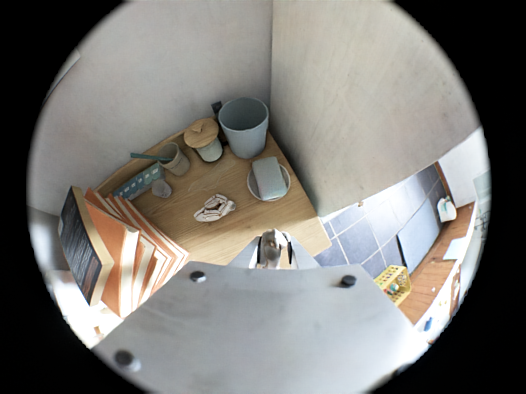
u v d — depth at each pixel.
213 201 0.326
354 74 0.121
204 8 0.118
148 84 0.202
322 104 0.203
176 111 0.296
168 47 0.159
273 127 0.442
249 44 0.219
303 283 0.050
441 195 1.157
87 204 0.158
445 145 0.061
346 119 0.174
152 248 0.195
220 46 0.203
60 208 0.244
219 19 0.149
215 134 0.299
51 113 0.077
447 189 1.126
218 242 0.327
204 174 0.373
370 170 0.173
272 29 0.182
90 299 0.095
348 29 0.084
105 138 0.232
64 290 0.100
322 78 0.170
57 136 0.121
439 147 0.068
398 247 1.048
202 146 0.295
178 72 0.215
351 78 0.128
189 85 0.254
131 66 0.149
